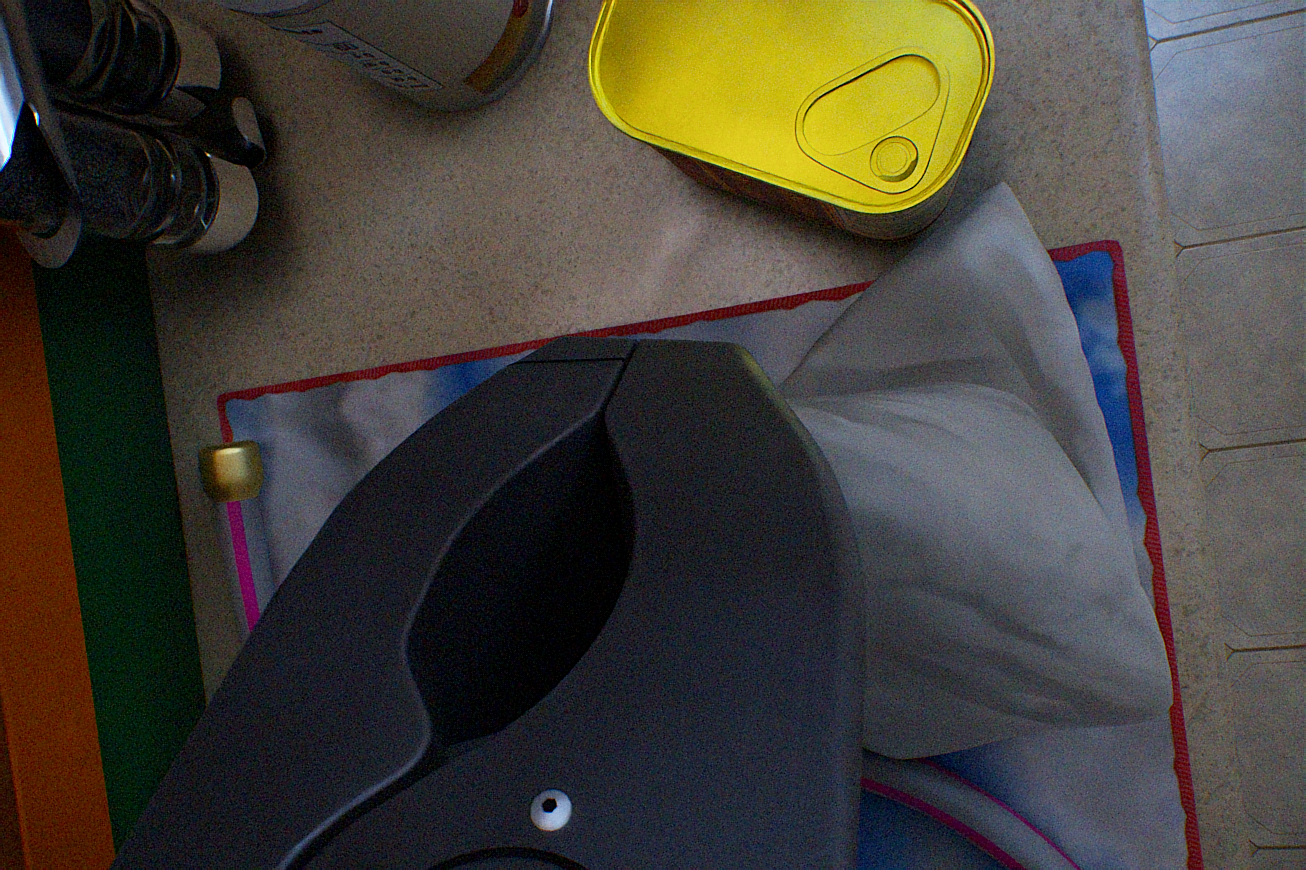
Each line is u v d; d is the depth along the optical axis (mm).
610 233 360
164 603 404
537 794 88
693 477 119
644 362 146
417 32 302
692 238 352
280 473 403
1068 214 319
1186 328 1134
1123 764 327
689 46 267
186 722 410
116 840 371
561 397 138
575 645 150
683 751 90
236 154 397
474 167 372
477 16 316
